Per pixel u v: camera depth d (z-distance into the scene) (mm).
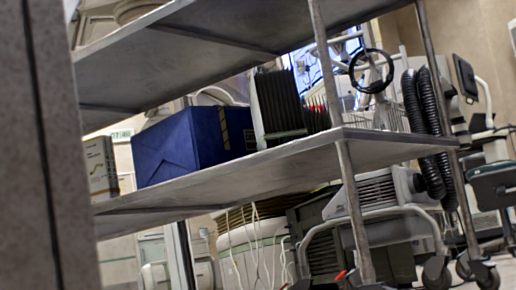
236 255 3875
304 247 2479
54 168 655
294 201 3710
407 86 2456
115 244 7864
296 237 3406
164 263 6038
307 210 3289
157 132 2063
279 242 3575
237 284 3914
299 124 1756
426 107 2424
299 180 2256
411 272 3038
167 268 5989
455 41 7311
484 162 6605
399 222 2410
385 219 2433
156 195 1885
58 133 667
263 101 1769
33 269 615
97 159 2271
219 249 4194
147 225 2765
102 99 2599
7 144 626
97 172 2268
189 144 1942
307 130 1918
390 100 2509
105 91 2509
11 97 640
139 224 2701
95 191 2267
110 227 2625
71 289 637
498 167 4477
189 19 1986
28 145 641
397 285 3028
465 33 7145
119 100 2651
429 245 6911
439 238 2284
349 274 2871
